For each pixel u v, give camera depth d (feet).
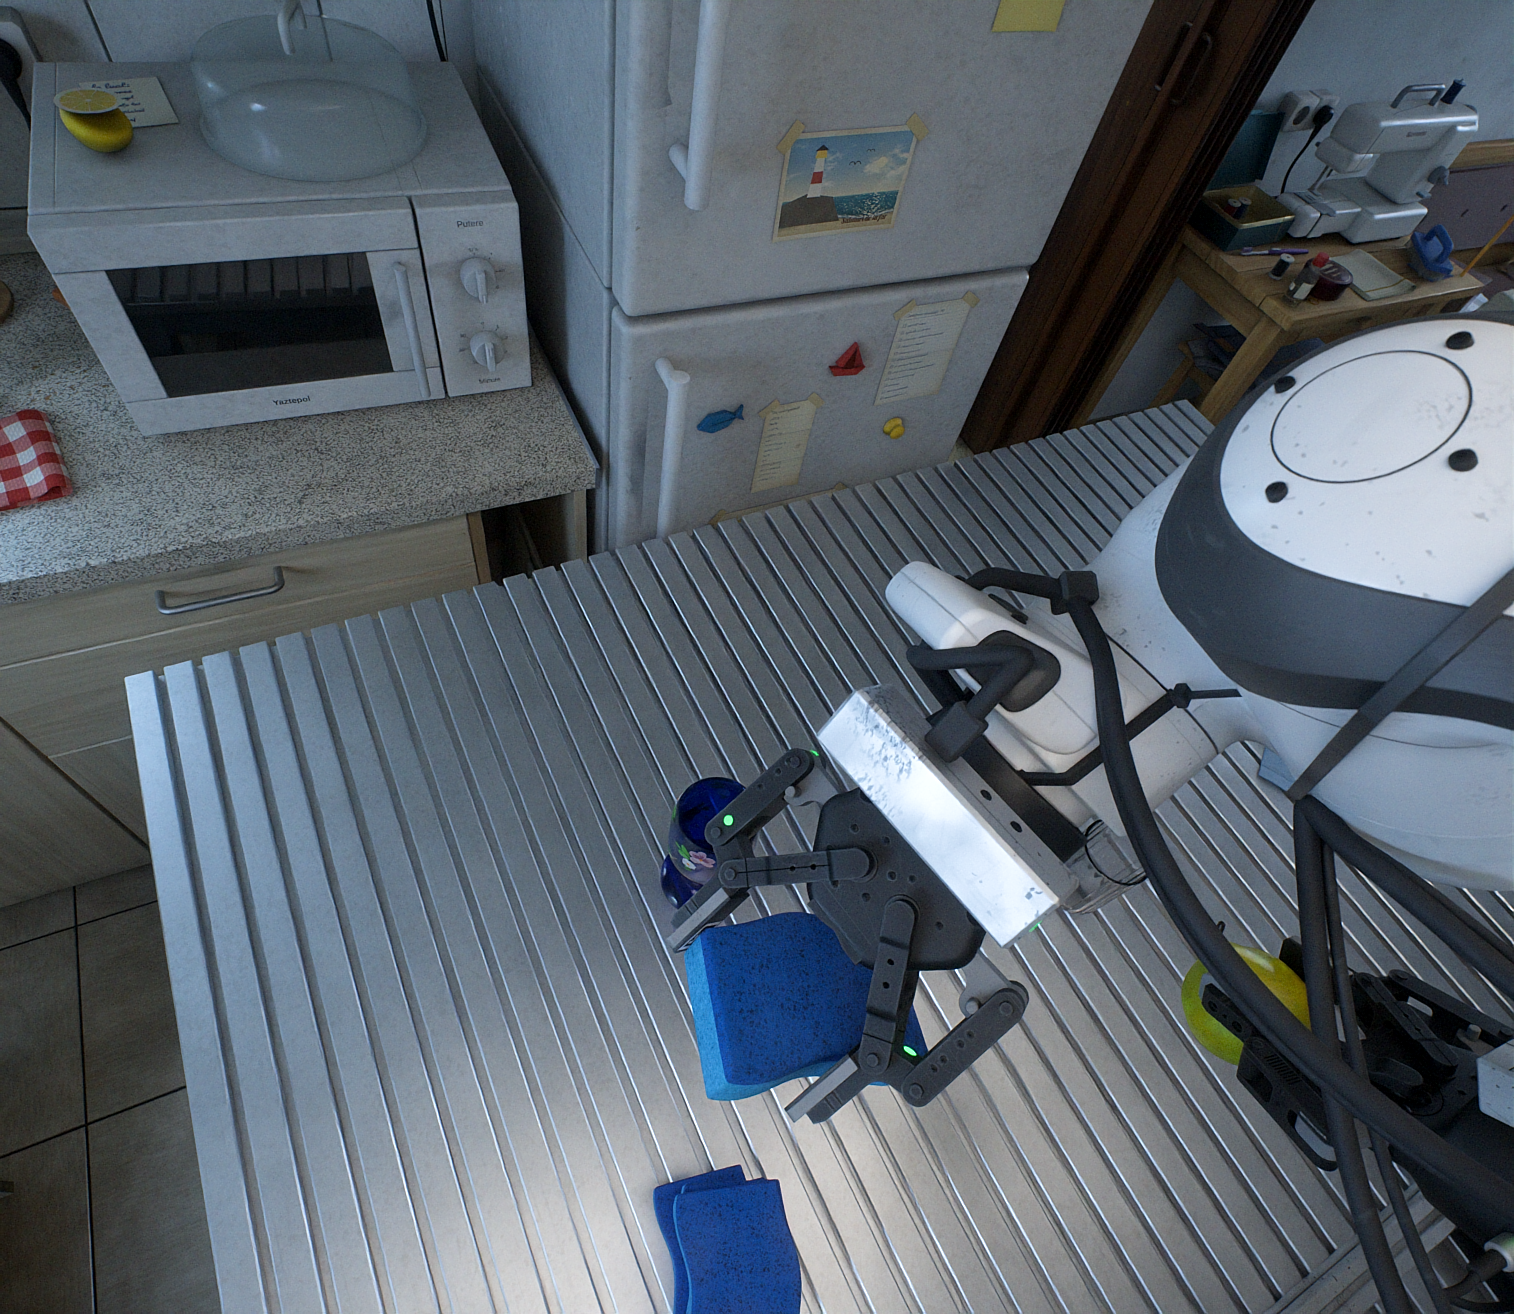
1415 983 1.536
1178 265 6.648
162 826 2.504
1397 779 0.682
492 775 2.750
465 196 3.014
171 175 2.811
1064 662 0.935
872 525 3.651
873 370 3.624
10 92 3.206
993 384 7.828
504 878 2.609
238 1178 2.066
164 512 3.090
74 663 3.411
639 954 2.505
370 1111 2.184
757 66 2.416
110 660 3.475
